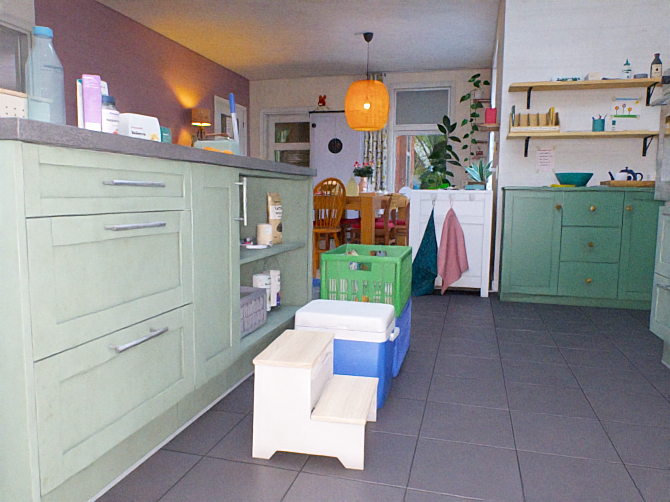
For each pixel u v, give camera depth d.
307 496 1.303
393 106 8.049
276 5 5.186
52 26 4.590
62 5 4.690
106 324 1.198
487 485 1.362
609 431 1.684
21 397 0.989
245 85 8.482
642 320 3.225
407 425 1.714
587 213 3.542
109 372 1.226
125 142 1.207
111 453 1.329
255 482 1.363
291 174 2.436
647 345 2.677
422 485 1.359
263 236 2.428
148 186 1.271
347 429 1.429
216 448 1.543
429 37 6.174
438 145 7.741
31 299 0.989
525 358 2.440
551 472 1.429
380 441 1.600
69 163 1.069
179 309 1.500
